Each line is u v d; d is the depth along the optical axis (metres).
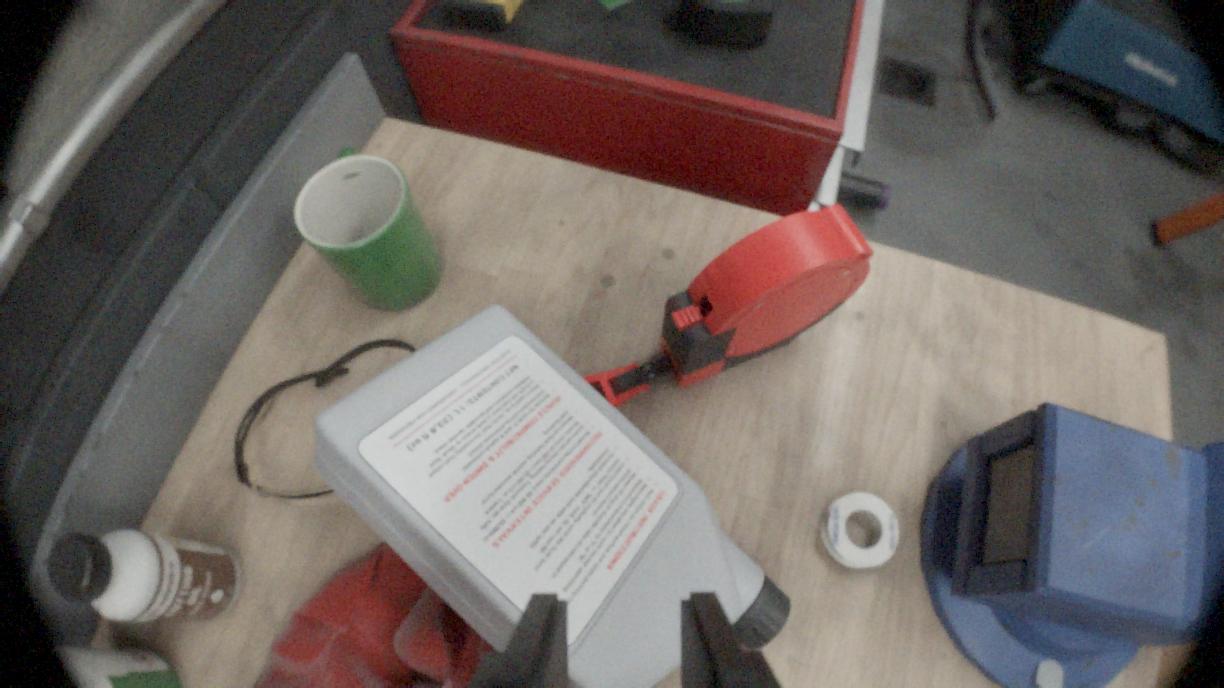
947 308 0.442
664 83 0.474
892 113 1.741
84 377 0.318
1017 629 0.319
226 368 0.422
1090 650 0.303
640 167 0.572
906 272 0.456
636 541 0.297
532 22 0.520
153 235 0.344
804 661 0.341
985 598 0.292
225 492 0.383
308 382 0.417
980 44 1.766
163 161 0.335
